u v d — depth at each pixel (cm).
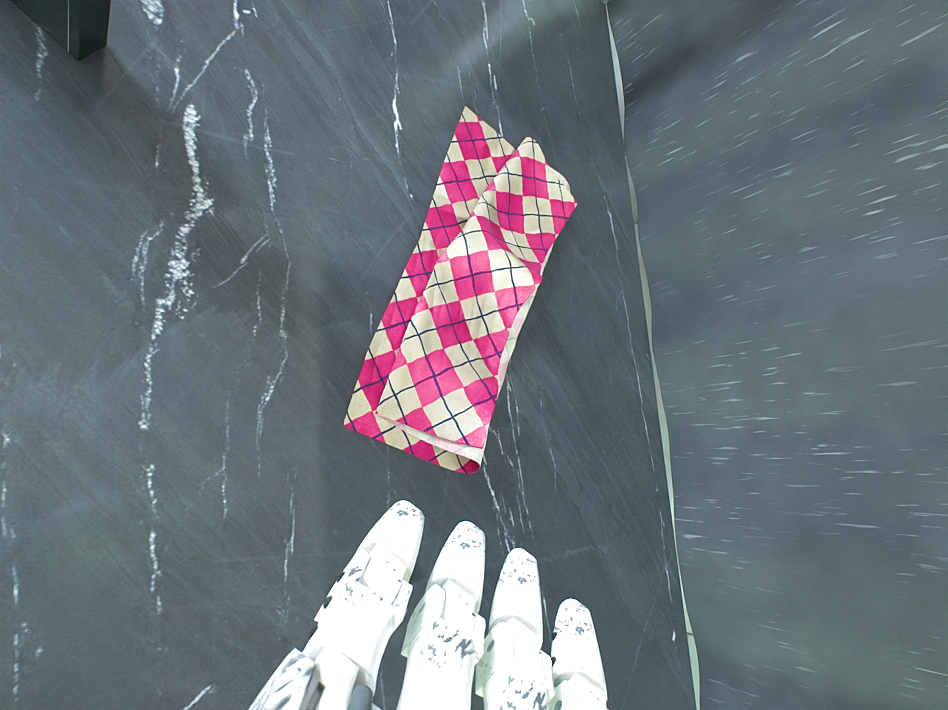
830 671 43.5
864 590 41.1
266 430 30.6
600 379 50.5
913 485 39.4
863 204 42.6
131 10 29.8
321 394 33.0
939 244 38.7
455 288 40.7
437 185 41.5
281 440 31.1
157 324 28.0
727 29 52.0
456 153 43.5
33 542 23.6
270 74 34.4
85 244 26.6
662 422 75.6
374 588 10.8
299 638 29.9
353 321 35.2
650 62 59.0
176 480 27.4
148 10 30.3
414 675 9.7
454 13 46.2
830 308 43.7
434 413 37.2
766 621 47.0
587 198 54.0
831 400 44.1
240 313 30.8
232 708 27.3
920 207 39.8
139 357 27.3
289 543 30.4
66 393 25.2
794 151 46.5
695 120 53.3
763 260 48.8
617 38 62.1
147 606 25.8
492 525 39.7
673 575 52.7
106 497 25.5
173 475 27.4
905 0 40.0
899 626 39.4
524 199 46.5
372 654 8.9
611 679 44.9
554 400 46.1
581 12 59.0
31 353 24.6
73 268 26.2
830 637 43.1
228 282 30.6
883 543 40.3
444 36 45.0
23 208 25.3
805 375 45.5
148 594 25.9
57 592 23.8
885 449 41.0
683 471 54.2
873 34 41.7
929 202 39.4
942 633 37.5
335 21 38.3
